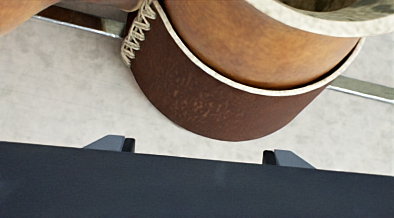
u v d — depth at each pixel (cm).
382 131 44.5
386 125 44.6
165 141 41.8
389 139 44.4
